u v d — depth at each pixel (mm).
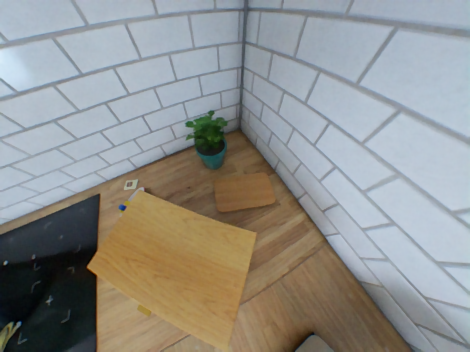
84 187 492
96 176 484
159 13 248
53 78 241
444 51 106
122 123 393
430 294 181
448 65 107
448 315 167
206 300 211
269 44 295
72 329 268
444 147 128
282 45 267
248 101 498
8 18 167
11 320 271
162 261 247
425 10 105
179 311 202
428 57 115
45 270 338
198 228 285
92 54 246
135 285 222
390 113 161
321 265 348
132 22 241
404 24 121
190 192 496
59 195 458
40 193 414
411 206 173
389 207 202
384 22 132
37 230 406
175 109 446
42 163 349
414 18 113
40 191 407
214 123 387
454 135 120
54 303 295
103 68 274
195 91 429
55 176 398
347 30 164
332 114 238
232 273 236
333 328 270
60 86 256
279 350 254
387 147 178
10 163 306
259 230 415
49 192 427
